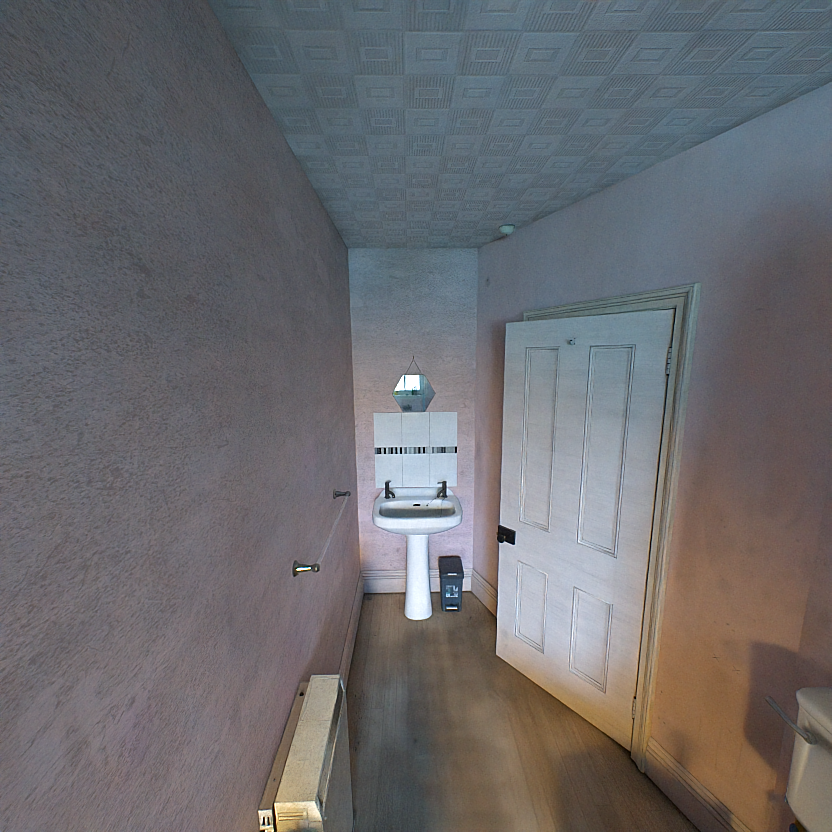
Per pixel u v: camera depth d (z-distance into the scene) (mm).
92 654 471
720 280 1289
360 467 2796
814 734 960
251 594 933
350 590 2446
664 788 1610
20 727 386
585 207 1754
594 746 1805
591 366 1691
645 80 1005
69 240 446
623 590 1702
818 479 1108
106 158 504
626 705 1759
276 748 1096
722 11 810
